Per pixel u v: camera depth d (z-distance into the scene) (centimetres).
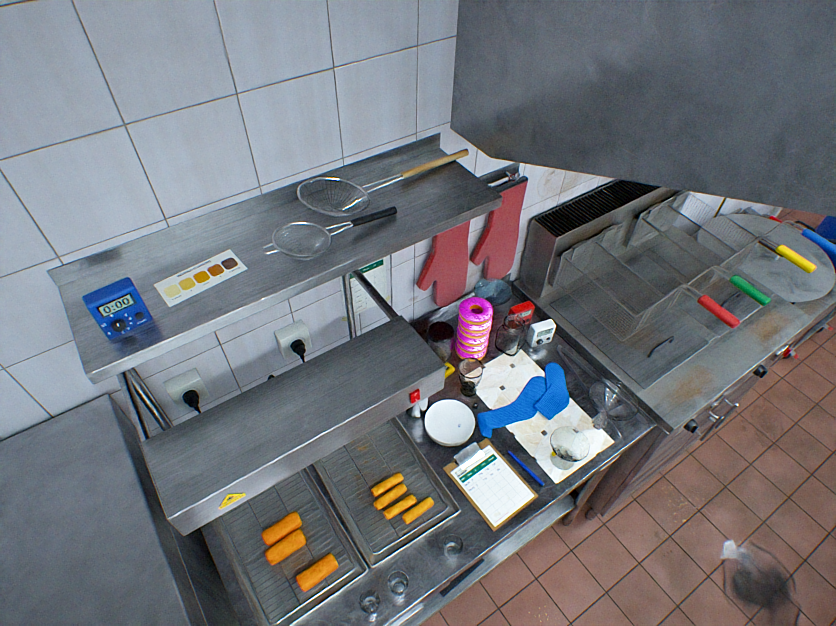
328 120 108.3
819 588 209.0
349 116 110.6
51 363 108.1
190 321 92.7
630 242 196.7
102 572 94.1
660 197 191.3
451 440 151.1
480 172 146.5
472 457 149.2
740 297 189.8
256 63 92.5
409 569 130.2
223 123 96.2
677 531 223.9
